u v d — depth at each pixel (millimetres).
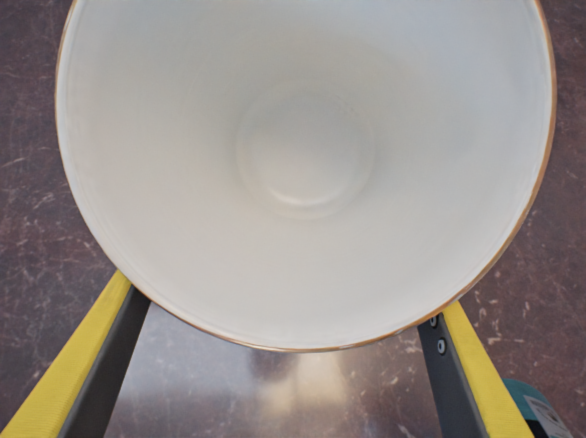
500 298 428
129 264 80
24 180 446
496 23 81
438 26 96
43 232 429
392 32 112
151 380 389
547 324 422
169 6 94
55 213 436
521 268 439
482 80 91
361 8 110
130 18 87
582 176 477
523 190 77
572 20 549
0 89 479
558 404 398
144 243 88
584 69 525
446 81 104
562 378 406
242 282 101
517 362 408
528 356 411
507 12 78
